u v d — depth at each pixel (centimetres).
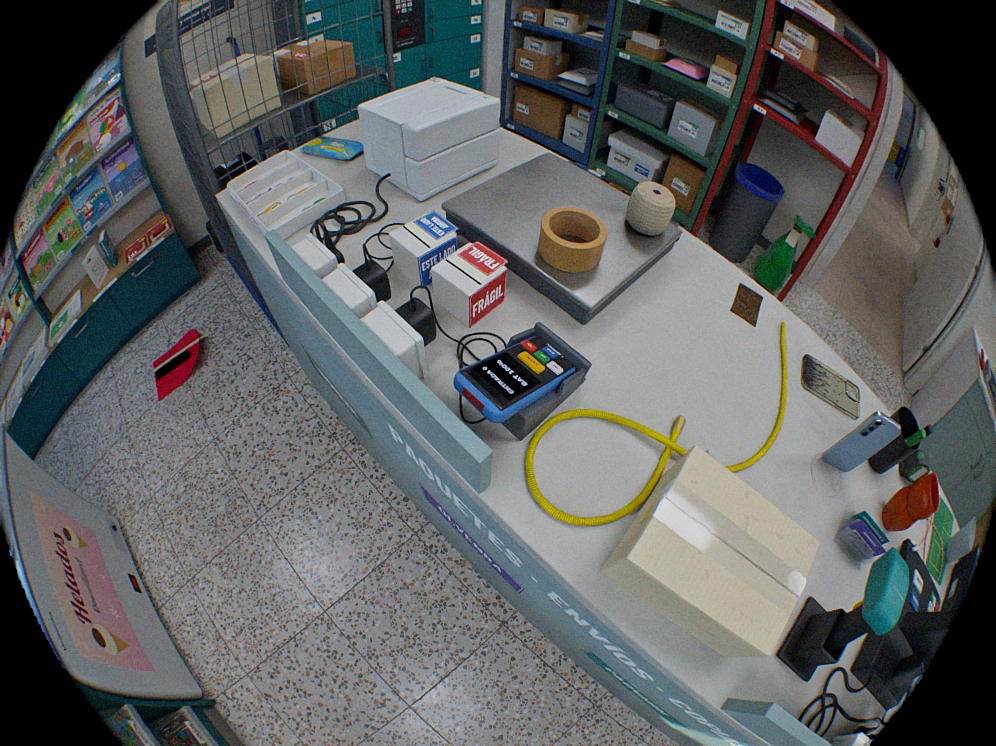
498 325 64.0
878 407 59.8
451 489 64.0
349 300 53.6
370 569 128.2
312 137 184.5
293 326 95.4
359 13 135.4
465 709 107.1
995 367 86.1
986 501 82.8
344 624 118.4
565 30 173.2
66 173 88.0
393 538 133.8
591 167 226.9
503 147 90.6
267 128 182.5
